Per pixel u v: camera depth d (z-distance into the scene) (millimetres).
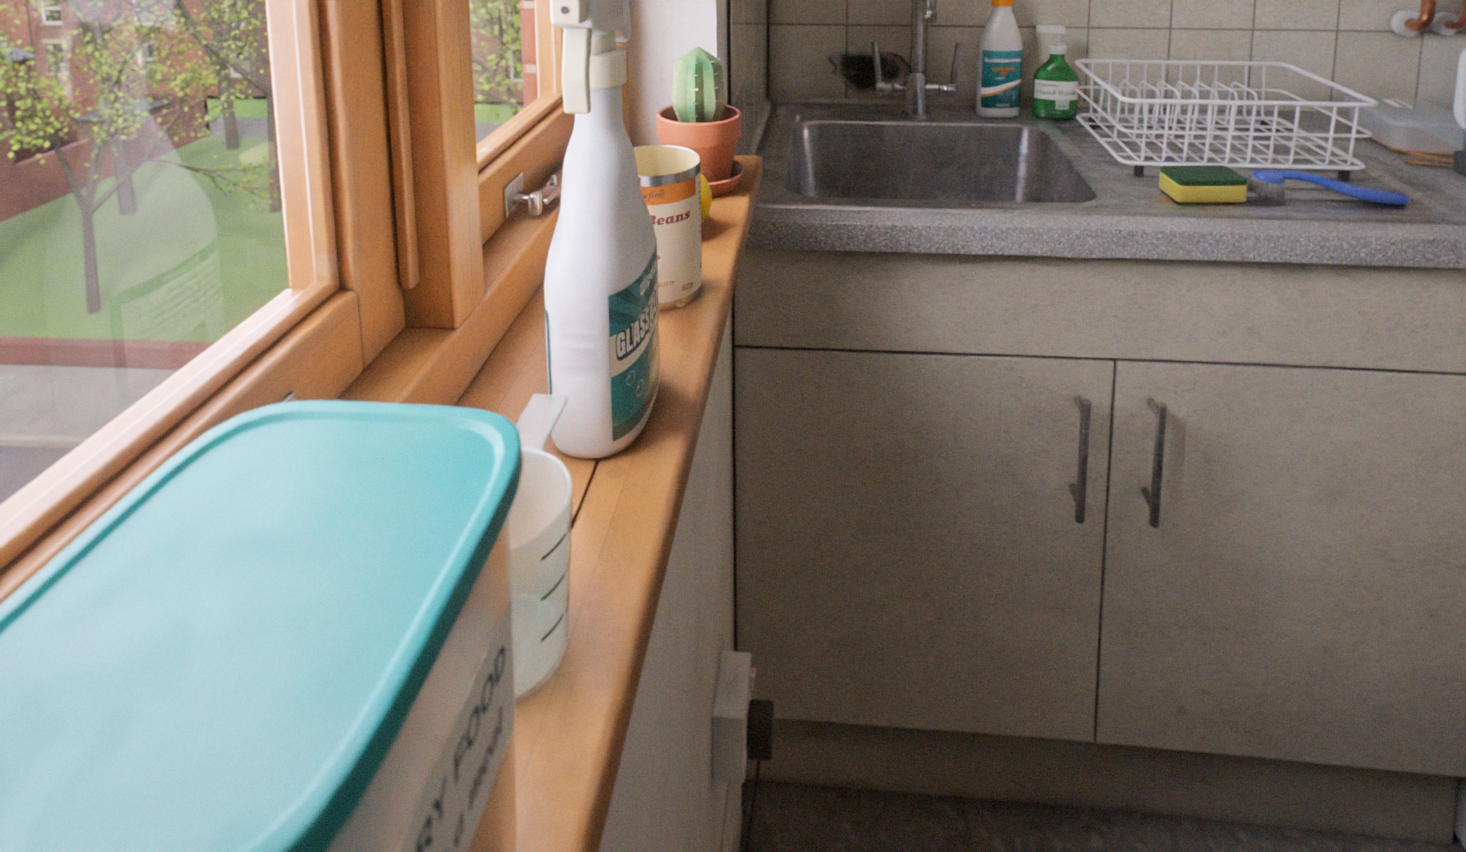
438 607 202
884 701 1238
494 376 578
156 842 157
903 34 1677
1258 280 1114
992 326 1148
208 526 230
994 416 1165
